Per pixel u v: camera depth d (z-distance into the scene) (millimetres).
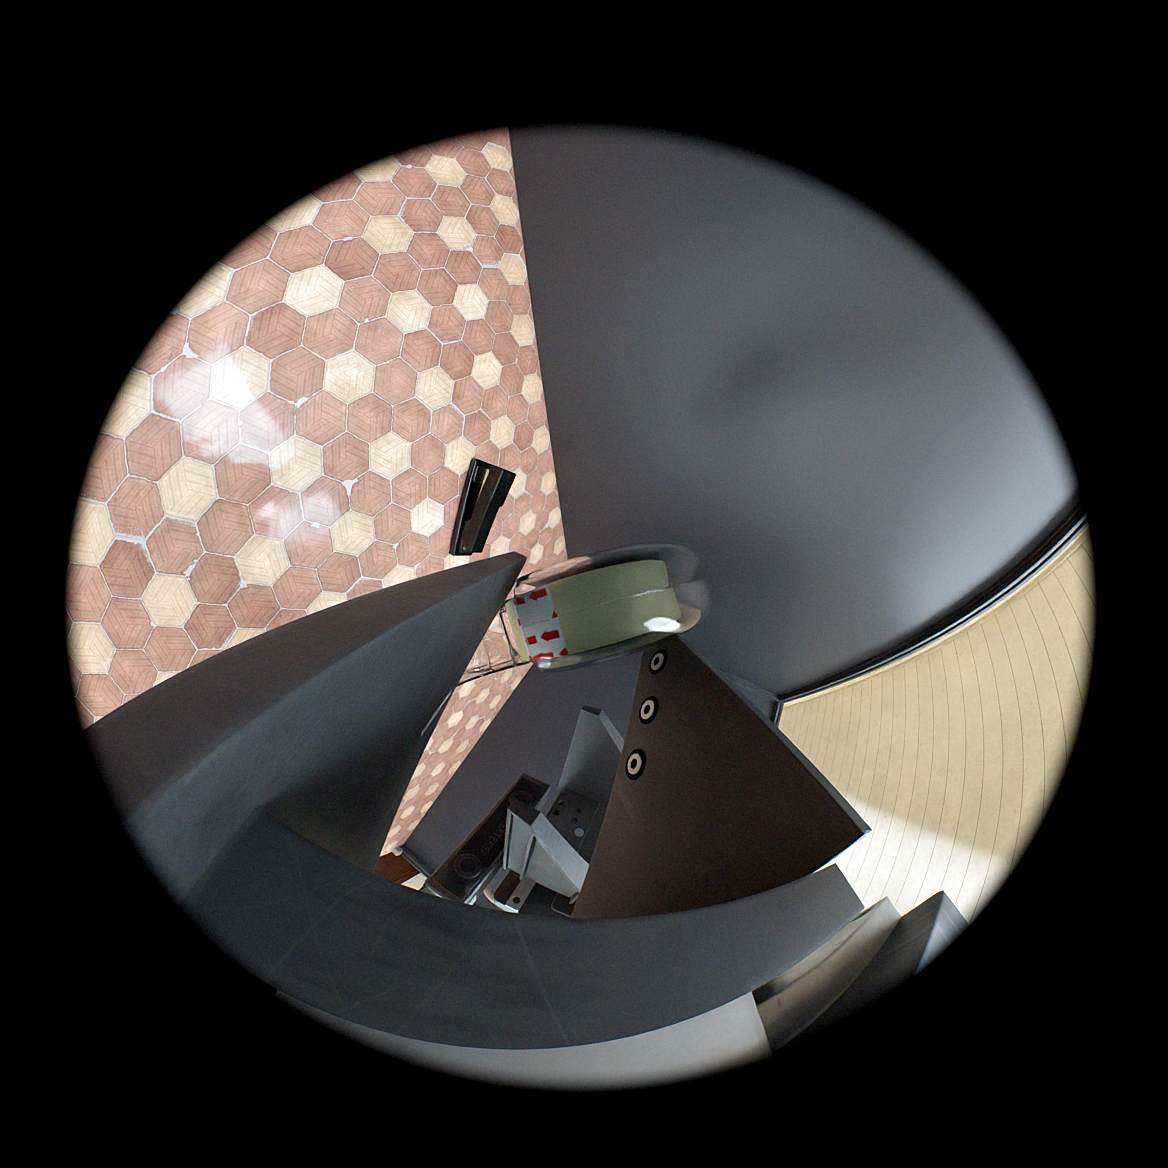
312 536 152
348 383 114
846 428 150
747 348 147
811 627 374
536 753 593
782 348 129
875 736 959
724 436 237
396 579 250
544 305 182
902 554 190
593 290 152
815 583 310
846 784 971
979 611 121
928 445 98
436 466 230
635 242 92
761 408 189
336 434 131
